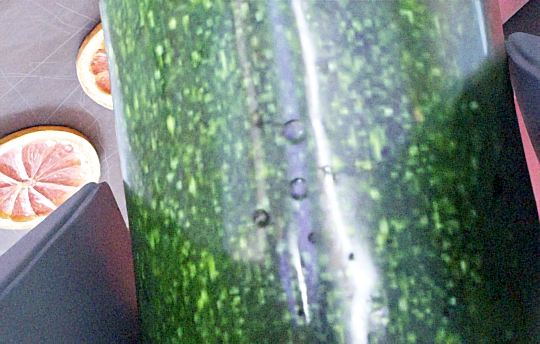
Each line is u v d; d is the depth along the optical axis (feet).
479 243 0.353
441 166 0.349
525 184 0.377
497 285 0.356
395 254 0.344
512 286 0.361
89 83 1.595
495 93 0.370
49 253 0.361
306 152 0.341
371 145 0.343
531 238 0.373
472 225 0.352
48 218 0.397
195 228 0.358
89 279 0.385
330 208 0.341
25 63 1.551
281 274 0.344
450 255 0.348
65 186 1.730
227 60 0.348
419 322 0.343
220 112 0.351
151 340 0.387
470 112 0.359
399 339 0.342
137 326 0.415
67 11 1.513
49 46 1.544
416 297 0.344
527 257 0.369
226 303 0.353
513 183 0.369
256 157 0.346
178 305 0.367
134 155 0.382
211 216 0.354
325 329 0.341
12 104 1.595
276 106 0.343
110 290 0.400
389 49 0.346
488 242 0.356
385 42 0.346
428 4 0.352
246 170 0.347
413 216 0.345
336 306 0.341
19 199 1.717
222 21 0.347
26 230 1.788
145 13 0.364
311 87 0.341
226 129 0.350
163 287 0.374
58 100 1.618
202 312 0.358
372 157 0.343
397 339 0.342
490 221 0.358
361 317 0.341
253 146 0.346
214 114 0.352
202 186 0.356
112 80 0.393
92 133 1.687
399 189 0.345
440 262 0.347
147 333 0.390
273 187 0.344
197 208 0.357
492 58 0.371
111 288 0.401
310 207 0.341
